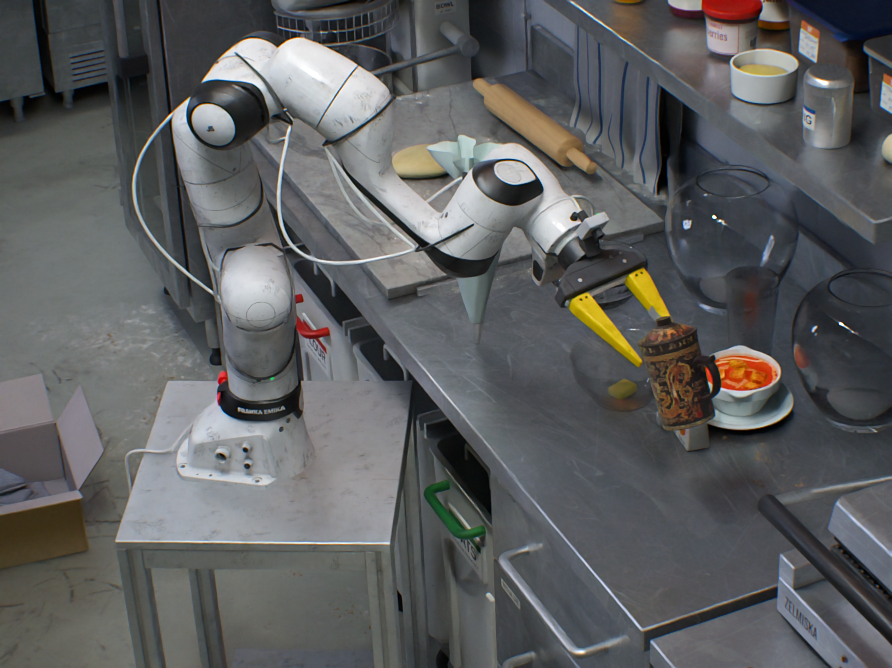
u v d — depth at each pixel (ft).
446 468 11.568
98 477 15.334
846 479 9.741
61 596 14.063
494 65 14.995
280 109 9.464
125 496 15.102
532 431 10.238
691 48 10.192
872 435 10.058
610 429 10.221
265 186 12.866
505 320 11.204
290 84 9.343
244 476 10.641
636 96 12.469
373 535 10.197
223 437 10.580
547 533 9.640
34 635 13.690
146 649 10.614
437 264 9.607
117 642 13.600
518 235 11.901
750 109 9.528
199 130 9.431
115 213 19.163
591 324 9.325
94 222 19.022
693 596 9.020
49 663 13.423
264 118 9.413
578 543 9.407
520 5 14.285
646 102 12.301
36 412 15.091
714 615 8.973
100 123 20.982
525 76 14.088
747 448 10.016
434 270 11.579
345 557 10.202
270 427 10.525
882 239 8.560
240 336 10.177
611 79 12.644
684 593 9.042
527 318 11.212
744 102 9.599
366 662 12.038
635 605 8.986
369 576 10.244
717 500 9.647
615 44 10.425
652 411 10.347
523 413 10.386
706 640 8.747
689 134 12.368
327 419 11.142
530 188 9.443
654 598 9.022
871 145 9.145
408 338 11.082
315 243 12.118
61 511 14.298
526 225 9.586
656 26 10.462
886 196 8.701
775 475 9.802
